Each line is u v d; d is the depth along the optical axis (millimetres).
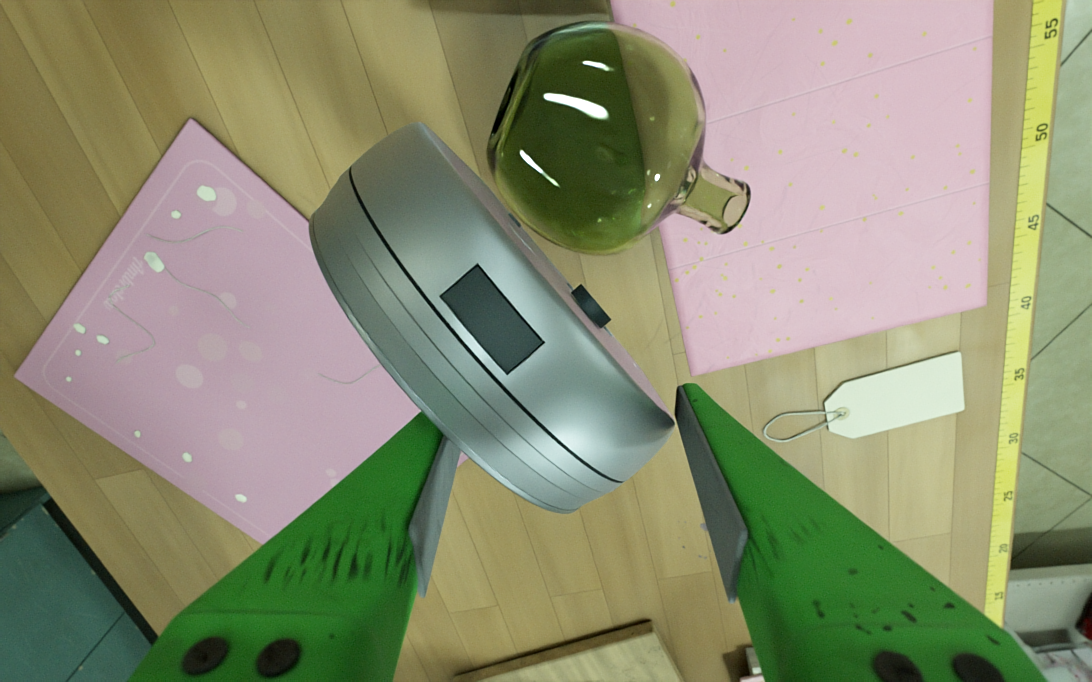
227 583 74
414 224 99
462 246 96
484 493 421
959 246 332
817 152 313
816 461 398
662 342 365
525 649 490
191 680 61
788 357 366
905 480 402
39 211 344
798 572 74
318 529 83
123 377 386
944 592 71
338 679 62
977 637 64
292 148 323
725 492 91
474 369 97
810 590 71
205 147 321
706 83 301
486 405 99
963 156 311
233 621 68
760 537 82
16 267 360
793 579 73
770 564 77
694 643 479
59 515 1612
